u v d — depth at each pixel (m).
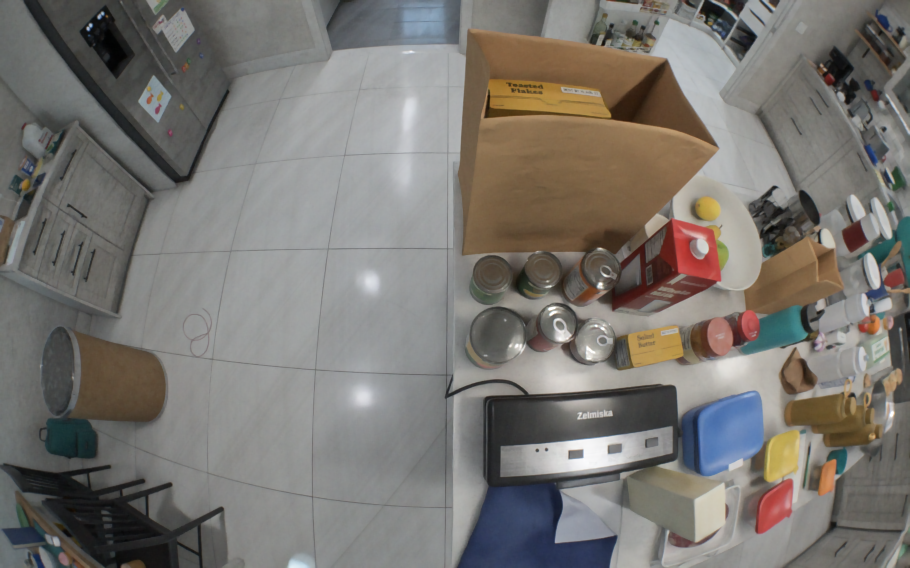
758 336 0.526
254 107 2.049
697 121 0.357
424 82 2.076
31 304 0.990
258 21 1.752
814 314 0.397
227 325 1.541
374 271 1.637
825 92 1.235
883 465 0.634
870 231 0.428
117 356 1.115
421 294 1.600
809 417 0.448
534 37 0.391
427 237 1.694
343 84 2.086
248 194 1.794
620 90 0.470
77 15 0.546
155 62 1.225
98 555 0.673
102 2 0.655
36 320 1.026
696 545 0.440
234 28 1.754
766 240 0.678
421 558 1.203
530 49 0.412
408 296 1.597
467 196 0.673
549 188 0.472
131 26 0.932
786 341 0.453
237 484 1.284
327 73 2.138
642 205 0.497
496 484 0.465
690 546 0.442
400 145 1.887
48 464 0.885
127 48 0.989
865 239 0.455
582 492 0.522
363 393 1.451
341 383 1.464
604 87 0.468
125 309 1.557
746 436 0.475
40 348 1.040
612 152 0.387
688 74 2.285
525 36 0.391
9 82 0.483
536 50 0.413
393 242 1.685
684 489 0.374
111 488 0.959
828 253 0.450
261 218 1.738
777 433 0.525
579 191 0.477
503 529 0.485
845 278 0.624
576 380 0.592
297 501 1.277
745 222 0.623
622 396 0.505
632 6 1.397
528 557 0.481
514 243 0.644
